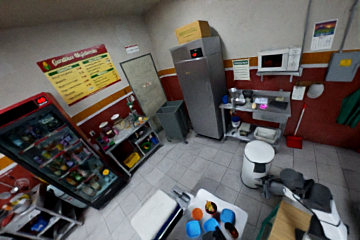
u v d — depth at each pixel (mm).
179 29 1610
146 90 2860
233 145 2257
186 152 2469
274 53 1140
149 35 2595
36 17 1085
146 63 2705
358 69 952
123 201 1827
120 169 2516
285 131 1959
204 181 1814
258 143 1321
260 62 1290
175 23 2044
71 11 1283
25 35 1145
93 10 1479
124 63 2306
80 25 1578
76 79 1712
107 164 1735
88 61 1793
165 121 2461
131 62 2420
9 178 1207
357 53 858
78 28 1569
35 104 997
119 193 1982
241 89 2075
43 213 1403
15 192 1187
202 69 1641
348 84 1072
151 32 2505
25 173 1338
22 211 1036
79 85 1764
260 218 1168
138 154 2570
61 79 1551
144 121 2322
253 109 1616
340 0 787
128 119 2575
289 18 1112
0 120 811
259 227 1101
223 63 1961
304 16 1020
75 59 1640
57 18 1282
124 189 2037
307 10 976
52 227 1483
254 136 1946
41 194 1334
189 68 1766
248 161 1254
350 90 1085
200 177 1896
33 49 1235
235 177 1711
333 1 820
